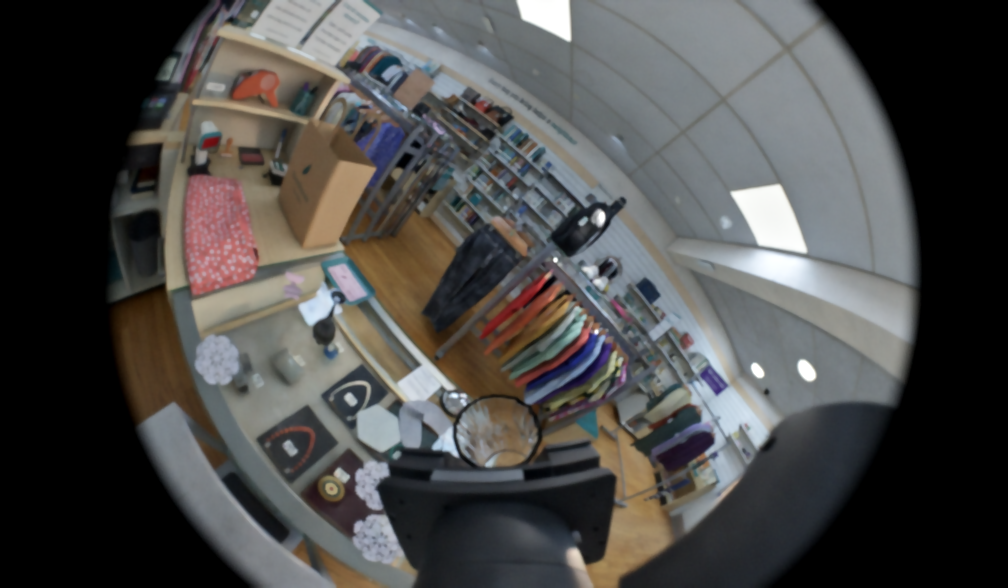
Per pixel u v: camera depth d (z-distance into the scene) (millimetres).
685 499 1779
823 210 410
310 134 410
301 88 432
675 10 400
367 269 1866
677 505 1834
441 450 97
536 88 2682
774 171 669
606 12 717
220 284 220
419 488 60
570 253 1627
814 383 707
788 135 420
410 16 2181
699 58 577
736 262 1458
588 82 1685
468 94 2898
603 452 2342
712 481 1684
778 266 948
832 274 431
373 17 377
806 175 438
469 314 2658
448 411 523
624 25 740
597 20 836
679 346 3000
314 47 334
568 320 1348
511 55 2139
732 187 1171
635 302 3301
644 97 1286
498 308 3317
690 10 338
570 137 3038
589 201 3060
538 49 1658
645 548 1085
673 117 1210
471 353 2179
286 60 294
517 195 3386
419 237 3036
